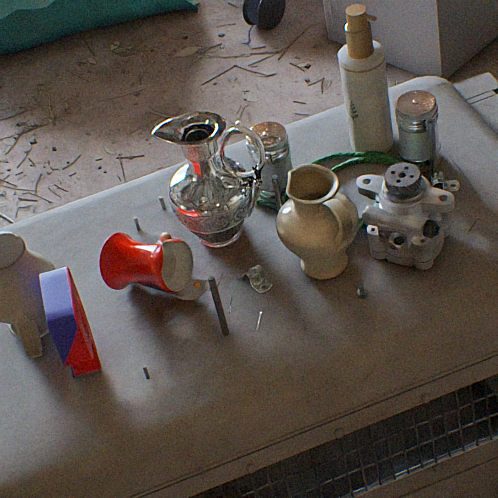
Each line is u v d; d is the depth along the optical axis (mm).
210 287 1357
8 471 1326
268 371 1366
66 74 2930
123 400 1369
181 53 2914
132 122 2757
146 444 1329
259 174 1456
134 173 2630
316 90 2731
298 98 2721
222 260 1500
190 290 1436
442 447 2003
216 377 1371
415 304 1400
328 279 1449
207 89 2799
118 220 1582
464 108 1635
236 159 1631
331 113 1670
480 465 1507
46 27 2963
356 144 1585
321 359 1367
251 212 1503
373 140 1570
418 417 2053
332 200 1354
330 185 1385
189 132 1443
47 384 1404
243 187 1459
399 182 1385
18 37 2954
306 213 1382
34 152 2737
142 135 2718
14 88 2924
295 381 1354
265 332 1406
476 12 2641
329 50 2828
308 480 2000
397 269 1442
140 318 1453
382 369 1368
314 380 1356
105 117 2786
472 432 2015
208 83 2814
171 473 1346
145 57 2924
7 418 1378
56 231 1587
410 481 1483
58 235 1581
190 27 2986
